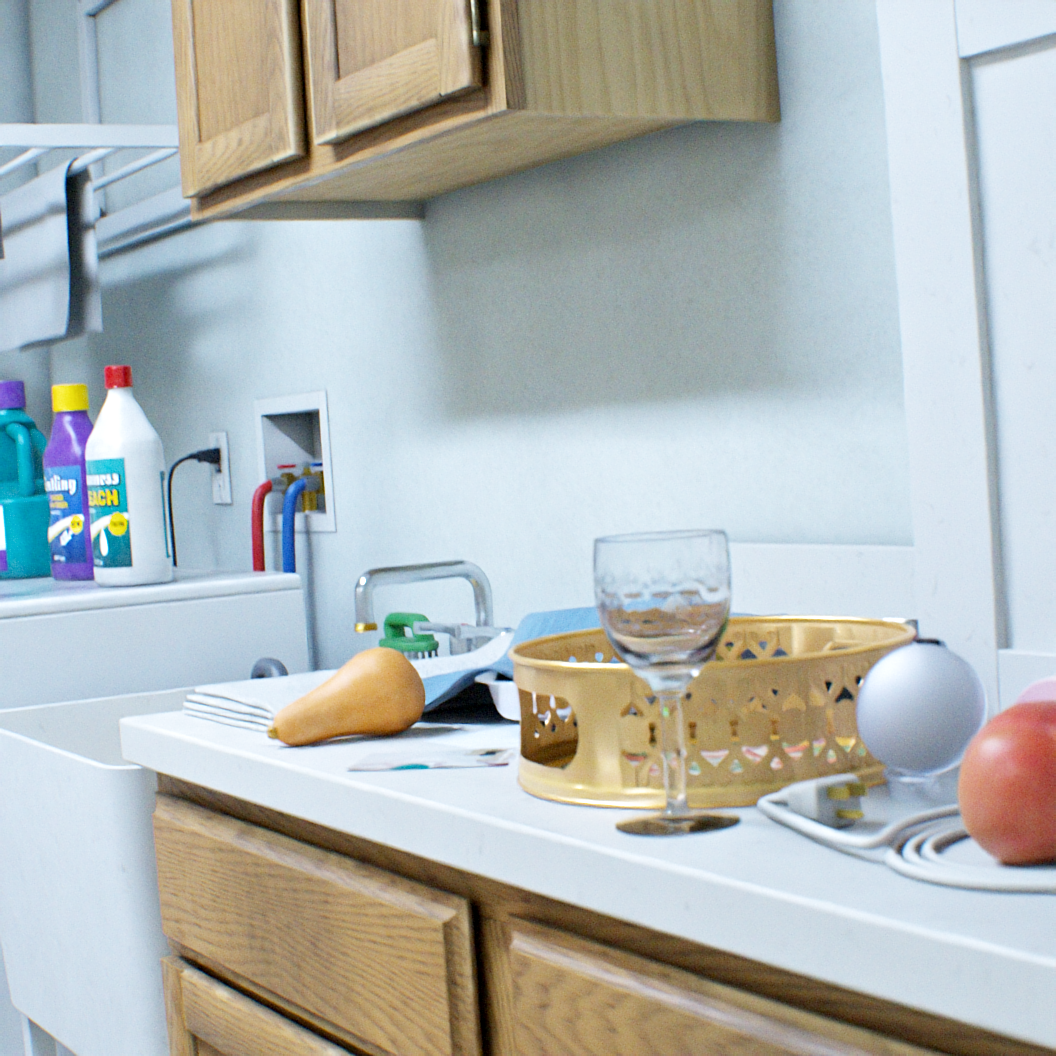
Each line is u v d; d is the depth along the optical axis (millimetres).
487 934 1227
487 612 2277
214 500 3192
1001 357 1166
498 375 2385
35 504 2855
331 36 1965
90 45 3537
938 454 1209
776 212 1901
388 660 1490
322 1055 1414
